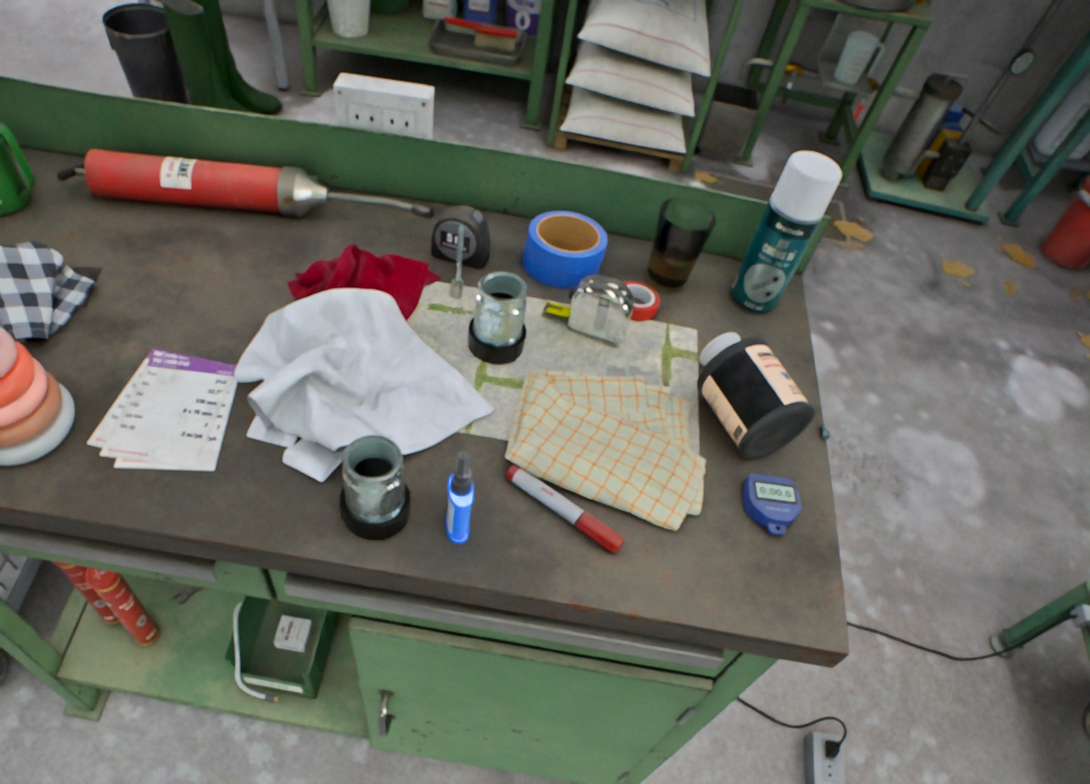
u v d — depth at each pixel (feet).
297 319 2.402
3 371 2.028
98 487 2.246
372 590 2.349
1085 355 7.565
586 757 3.705
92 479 2.258
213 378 2.490
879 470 6.374
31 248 2.450
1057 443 6.838
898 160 8.274
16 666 4.781
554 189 2.947
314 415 2.231
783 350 2.849
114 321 2.590
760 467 2.539
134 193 2.842
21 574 4.505
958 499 6.324
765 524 2.393
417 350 2.587
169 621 4.382
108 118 2.886
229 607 4.463
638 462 2.391
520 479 2.346
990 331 7.568
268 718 4.170
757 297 2.849
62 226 2.825
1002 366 7.304
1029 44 7.237
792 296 3.027
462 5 8.692
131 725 4.684
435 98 8.651
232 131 2.881
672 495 2.366
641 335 2.791
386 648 2.847
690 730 3.282
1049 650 5.663
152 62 7.418
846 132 8.508
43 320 2.465
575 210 3.021
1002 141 9.295
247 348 2.481
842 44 7.310
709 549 2.352
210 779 4.581
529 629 2.359
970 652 5.574
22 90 2.828
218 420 2.407
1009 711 5.360
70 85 8.140
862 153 8.821
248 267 2.784
